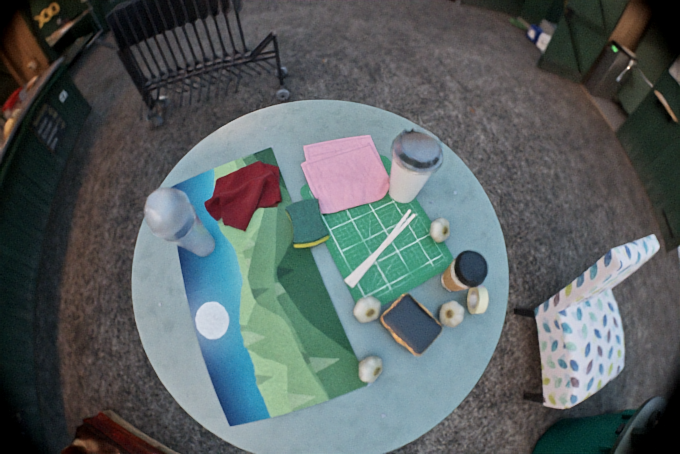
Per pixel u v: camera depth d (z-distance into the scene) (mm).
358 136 665
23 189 1310
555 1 2371
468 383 427
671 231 1423
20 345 981
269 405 414
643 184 1853
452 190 604
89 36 3124
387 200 588
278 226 563
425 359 453
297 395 424
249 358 450
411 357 456
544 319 1105
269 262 530
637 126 1773
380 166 614
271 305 494
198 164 636
